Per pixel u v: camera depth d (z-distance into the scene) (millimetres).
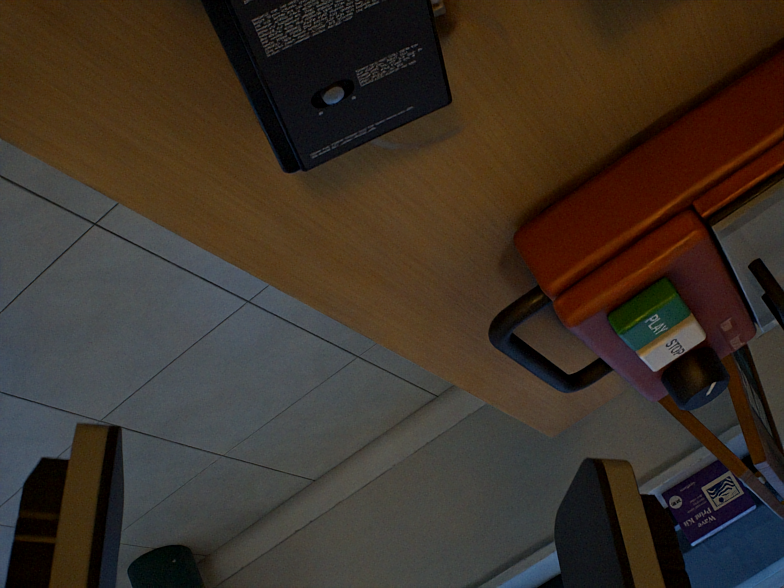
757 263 421
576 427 2557
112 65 249
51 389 1845
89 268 1614
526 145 374
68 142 263
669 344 430
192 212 317
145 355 1911
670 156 393
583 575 161
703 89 394
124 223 1566
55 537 129
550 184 405
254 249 350
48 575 124
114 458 136
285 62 249
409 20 257
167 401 2093
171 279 1754
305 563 2782
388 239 385
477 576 2574
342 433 2639
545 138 375
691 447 2429
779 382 2377
